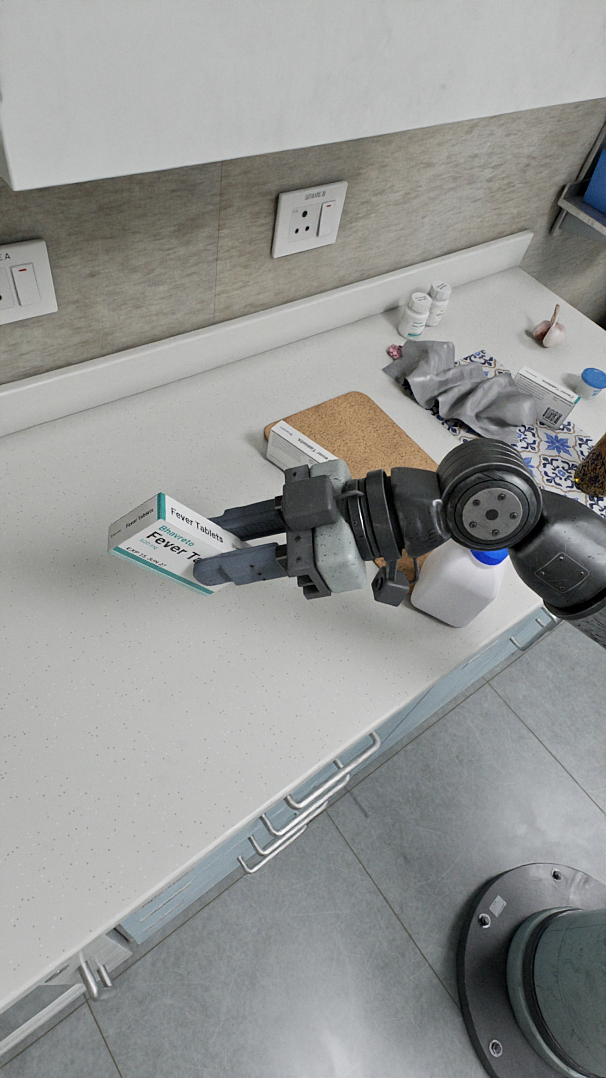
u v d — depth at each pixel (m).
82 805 0.585
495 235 1.216
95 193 0.686
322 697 0.685
